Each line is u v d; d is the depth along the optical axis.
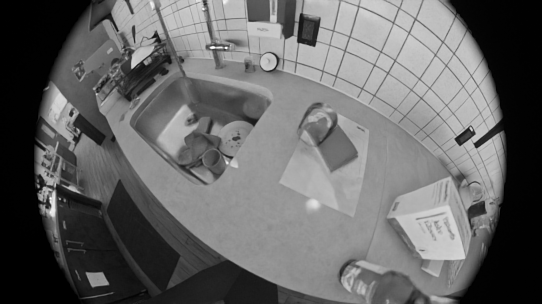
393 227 0.258
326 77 0.458
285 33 0.306
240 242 0.270
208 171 0.598
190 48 0.582
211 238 0.271
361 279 0.151
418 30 0.117
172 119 0.731
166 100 0.632
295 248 0.264
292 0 0.224
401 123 0.401
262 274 0.238
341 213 0.293
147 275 0.736
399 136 0.391
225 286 0.294
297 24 0.323
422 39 0.127
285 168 0.343
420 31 0.114
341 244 0.261
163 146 0.658
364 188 0.316
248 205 0.305
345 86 0.444
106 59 0.470
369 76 0.354
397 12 0.122
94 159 1.312
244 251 0.261
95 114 0.925
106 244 0.624
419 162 0.344
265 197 0.313
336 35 0.298
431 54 0.136
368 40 0.254
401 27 0.151
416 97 0.280
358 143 0.373
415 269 0.184
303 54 0.419
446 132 0.249
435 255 0.124
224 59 0.588
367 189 0.314
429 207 0.144
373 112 0.435
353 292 0.152
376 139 0.381
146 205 1.076
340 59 0.365
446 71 0.126
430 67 0.168
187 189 0.318
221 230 0.280
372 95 0.404
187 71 0.567
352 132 0.389
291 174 0.335
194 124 0.714
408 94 0.298
